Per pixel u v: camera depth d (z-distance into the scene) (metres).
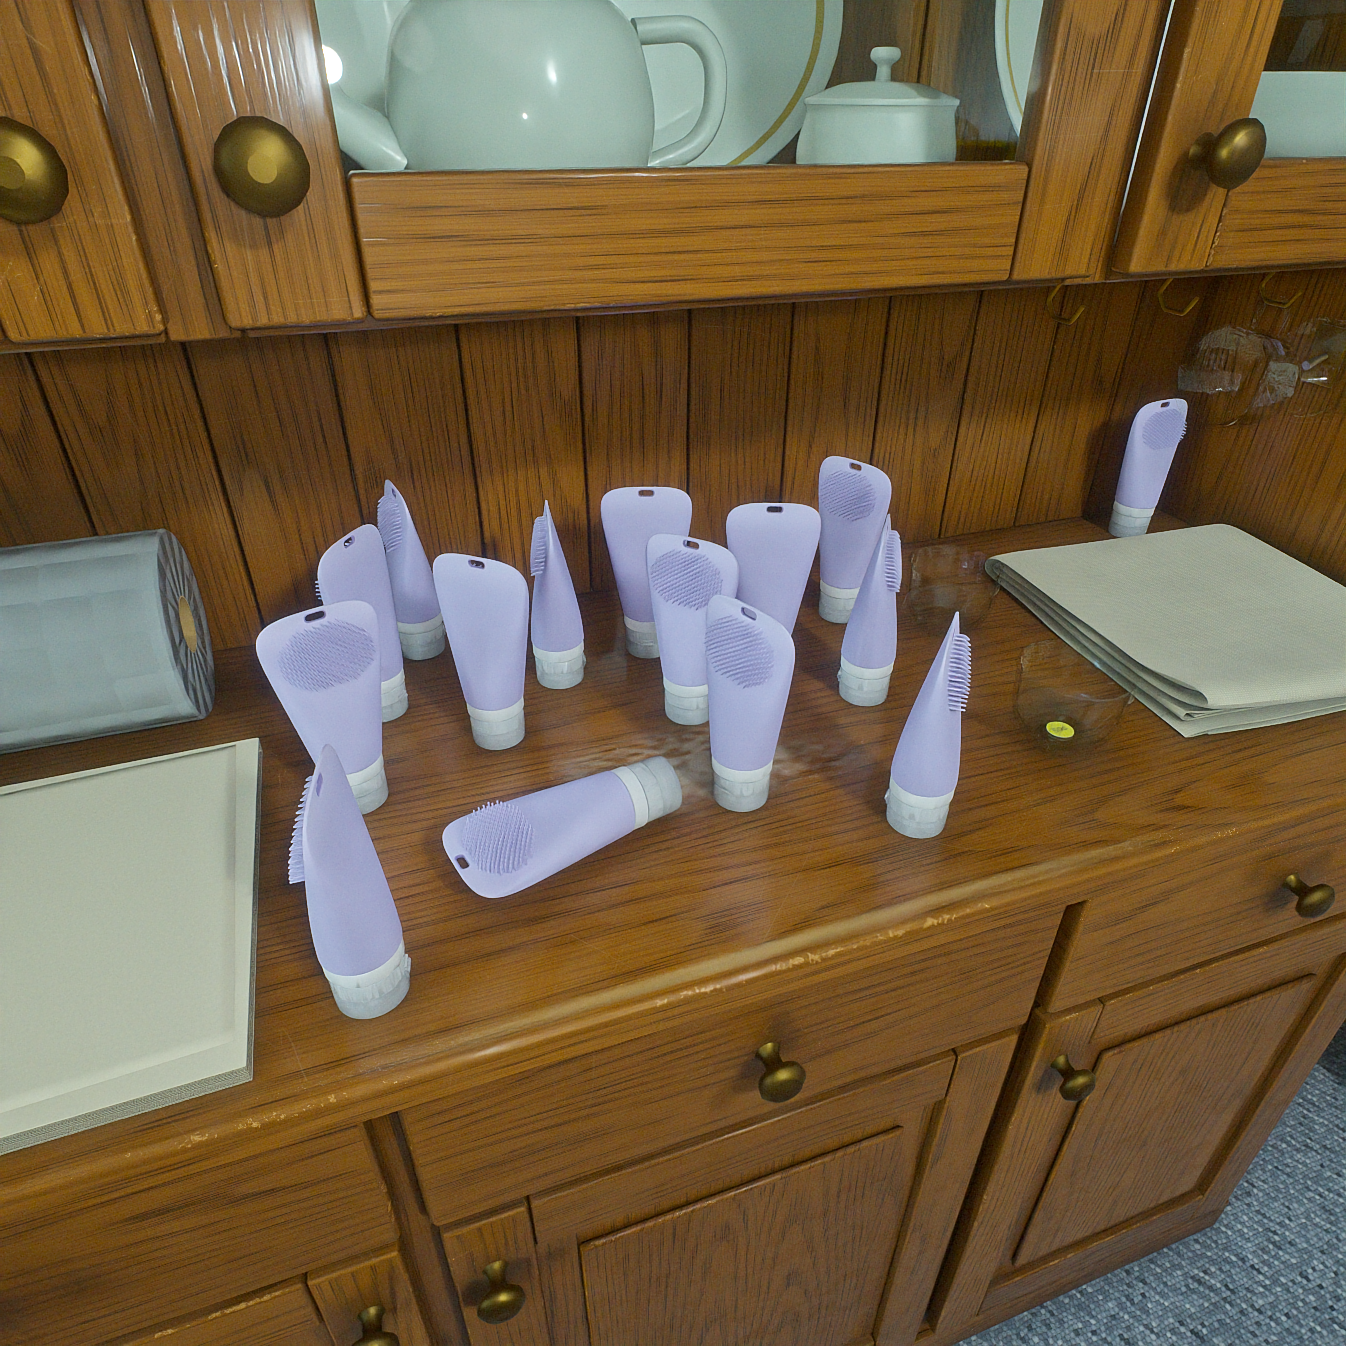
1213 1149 0.989
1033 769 0.624
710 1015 0.533
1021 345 0.858
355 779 0.563
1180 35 0.442
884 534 0.612
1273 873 0.687
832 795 0.600
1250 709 0.677
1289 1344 1.069
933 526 0.936
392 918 0.438
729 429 0.800
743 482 0.833
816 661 0.741
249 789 0.582
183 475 0.669
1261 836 0.587
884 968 0.571
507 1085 0.502
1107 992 0.695
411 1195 0.559
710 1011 0.480
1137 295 0.874
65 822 0.554
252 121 0.312
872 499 0.727
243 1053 0.422
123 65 0.327
